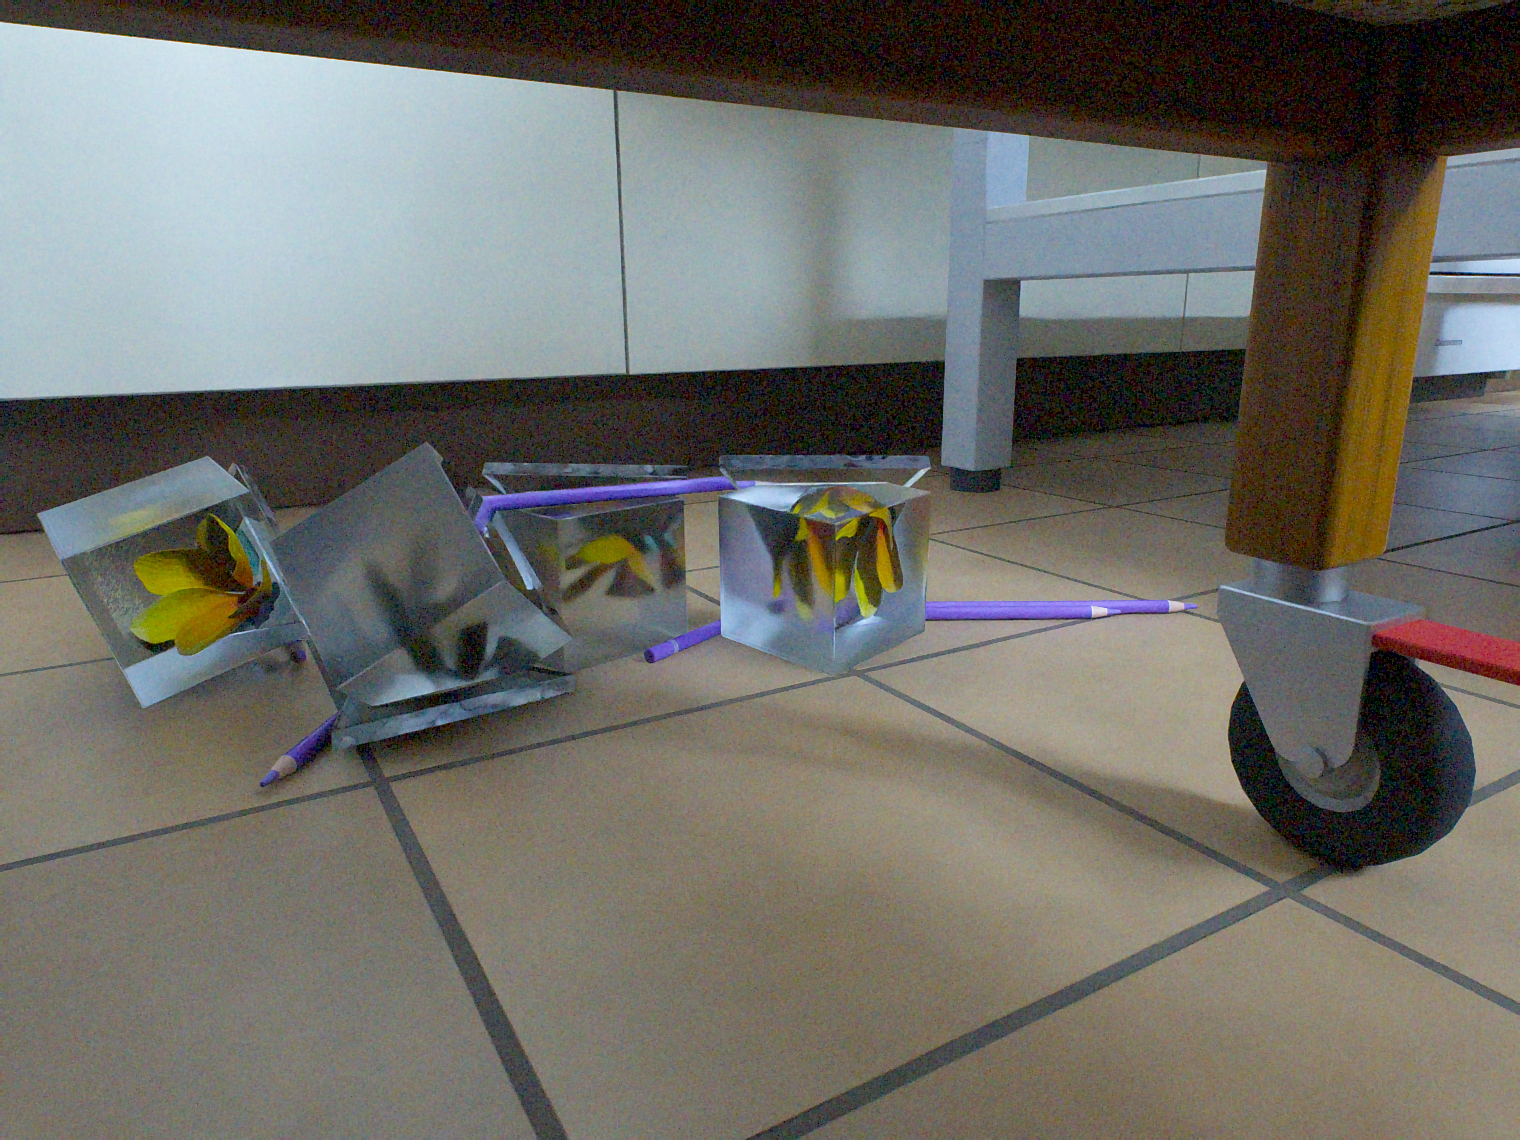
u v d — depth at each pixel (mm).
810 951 248
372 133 738
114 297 680
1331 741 272
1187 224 644
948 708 399
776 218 923
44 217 652
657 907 267
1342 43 231
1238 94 217
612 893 274
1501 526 718
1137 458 1059
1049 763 350
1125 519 753
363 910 267
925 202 1005
